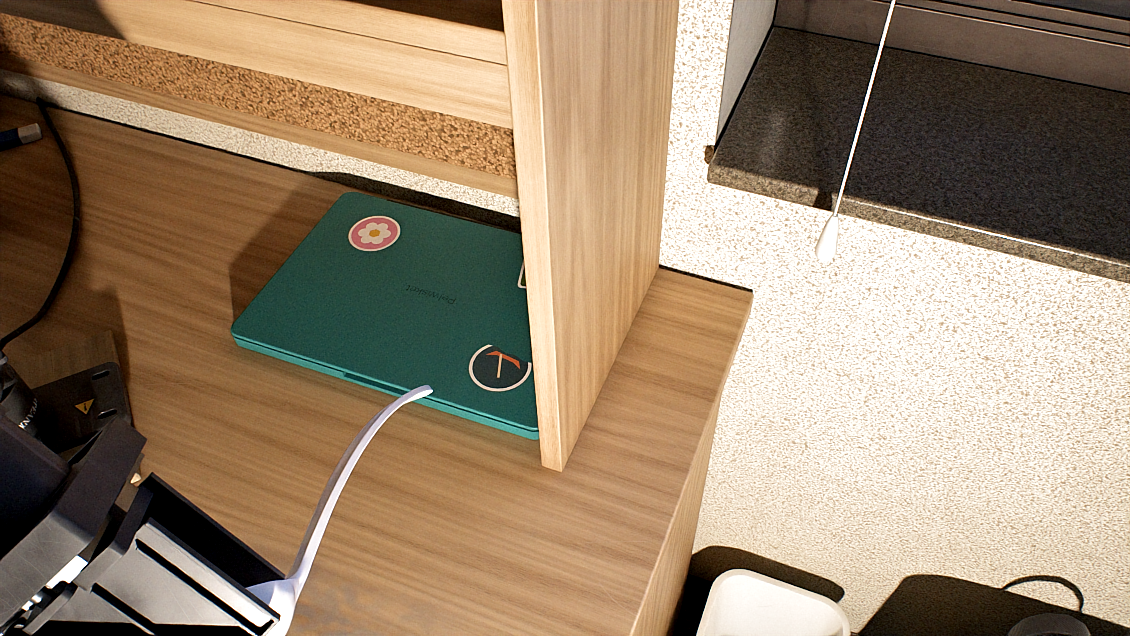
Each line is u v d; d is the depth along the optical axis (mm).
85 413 739
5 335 830
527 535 679
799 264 808
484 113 469
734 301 842
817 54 840
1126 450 817
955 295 764
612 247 668
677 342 808
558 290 562
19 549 309
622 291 745
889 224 700
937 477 952
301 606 643
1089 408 797
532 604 641
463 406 741
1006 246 672
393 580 656
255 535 683
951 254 734
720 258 842
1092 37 770
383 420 494
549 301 558
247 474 721
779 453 1032
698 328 819
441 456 729
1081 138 744
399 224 897
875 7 825
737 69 754
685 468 717
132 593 357
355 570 662
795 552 1183
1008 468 897
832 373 897
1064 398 800
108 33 541
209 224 932
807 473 1041
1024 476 897
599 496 701
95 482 344
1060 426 827
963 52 823
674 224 833
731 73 730
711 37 675
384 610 640
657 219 803
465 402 743
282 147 979
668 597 1048
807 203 717
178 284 872
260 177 984
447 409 753
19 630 346
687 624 1394
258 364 800
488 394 749
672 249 858
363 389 778
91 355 796
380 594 648
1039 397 811
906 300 789
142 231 926
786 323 871
